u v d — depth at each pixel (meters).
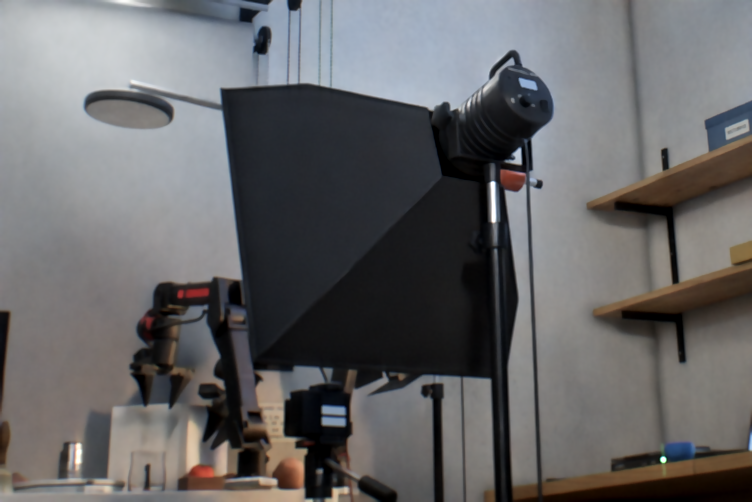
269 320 2.146
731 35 4.629
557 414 4.367
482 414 4.219
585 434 4.399
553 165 4.702
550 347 4.440
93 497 2.818
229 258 3.792
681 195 4.584
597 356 4.528
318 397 2.577
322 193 2.212
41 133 3.625
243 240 2.237
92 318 3.532
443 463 4.091
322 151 2.252
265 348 2.121
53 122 3.653
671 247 4.680
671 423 4.540
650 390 4.599
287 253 2.188
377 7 4.528
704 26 4.759
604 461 4.403
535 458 4.268
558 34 4.918
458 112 2.168
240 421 2.954
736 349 4.340
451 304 2.279
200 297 3.175
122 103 3.382
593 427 4.424
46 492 2.959
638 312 4.505
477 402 4.224
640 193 4.532
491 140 2.162
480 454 4.168
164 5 4.108
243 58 4.029
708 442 4.373
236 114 2.364
